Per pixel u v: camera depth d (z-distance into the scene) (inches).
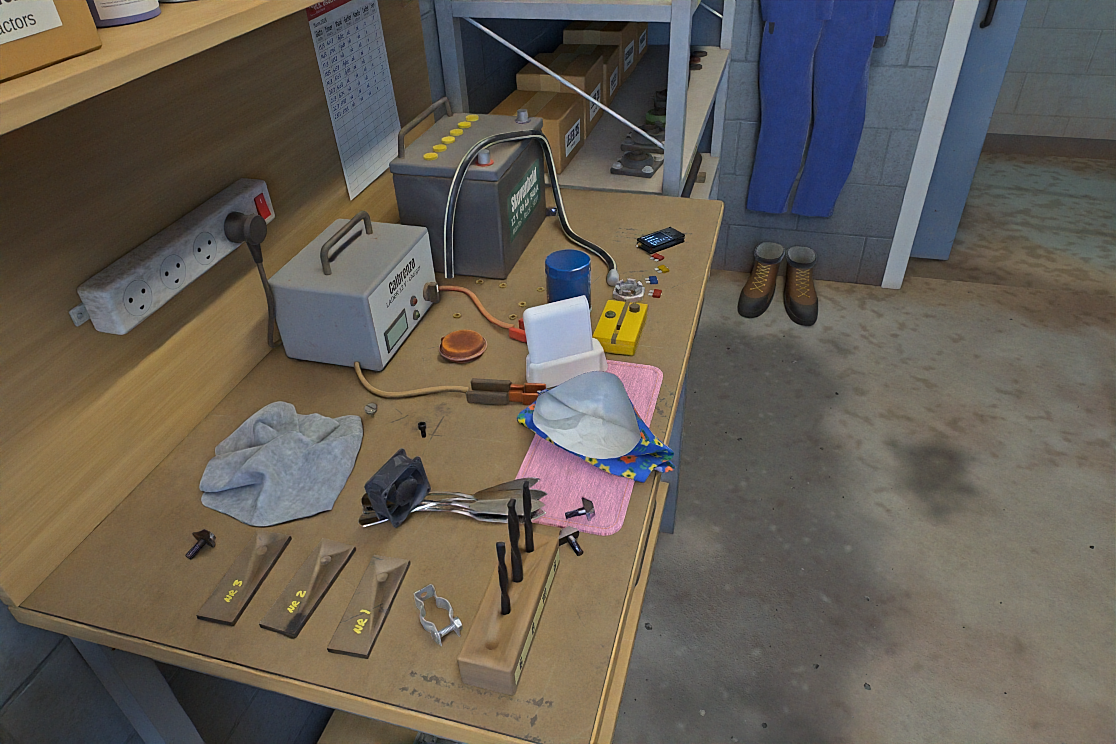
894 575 71.62
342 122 46.73
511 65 76.60
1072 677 62.83
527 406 38.18
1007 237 124.00
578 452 34.12
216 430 37.57
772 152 102.46
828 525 76.79
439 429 37.01
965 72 101.97
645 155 65.49
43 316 28.81
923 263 118.25
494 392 38.05
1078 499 78.33
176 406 36.28
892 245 108.72
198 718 42.30
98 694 35.01
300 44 41.76
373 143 50.57
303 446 35.36
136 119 31.76
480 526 31.93
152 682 34.86
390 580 29.57
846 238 110.44
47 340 29.12
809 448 85.90
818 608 69.04
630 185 63.44
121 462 33.46
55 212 28.72
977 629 66.72
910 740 59.17
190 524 32.62
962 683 62.77
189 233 33.53
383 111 51.34
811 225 110.72
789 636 66.85
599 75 74.03
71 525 31.34
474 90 68.25
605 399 36.31
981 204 134.08
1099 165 145.70
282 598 29.08
